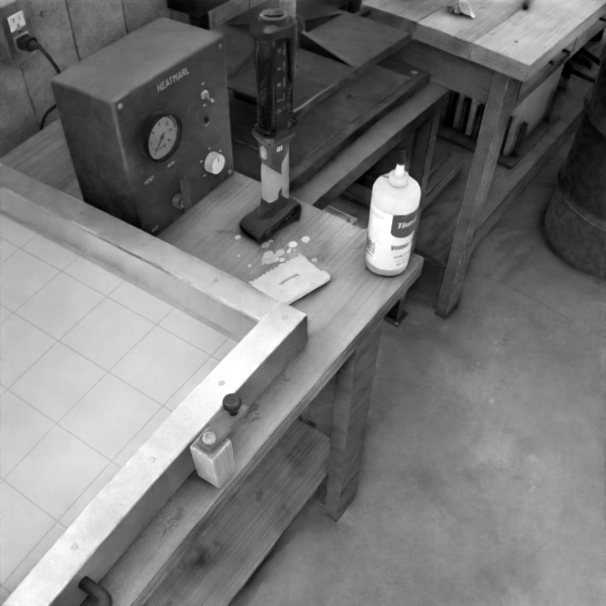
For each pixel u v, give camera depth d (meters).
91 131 0.812
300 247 1.000
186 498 0.798
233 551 1.432
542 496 1.809
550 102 2.220
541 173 2.465
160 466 0.738
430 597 1.656
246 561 1.425
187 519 0.786
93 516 0.704
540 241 2.274
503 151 2.114
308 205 1.046
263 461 1.535
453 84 1.408
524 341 2.051
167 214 0.978
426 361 1.980
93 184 0.911
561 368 2.017
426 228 1.935
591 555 1.742
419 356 1.987
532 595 1.679
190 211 1.021
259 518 1.471
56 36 1.032
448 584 1.674
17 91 1.038
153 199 0.929
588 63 2.552
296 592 1.633
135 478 0.729
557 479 1.837
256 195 1.049
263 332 0.833
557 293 2.163
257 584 1.633
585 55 2.625
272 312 0.849
